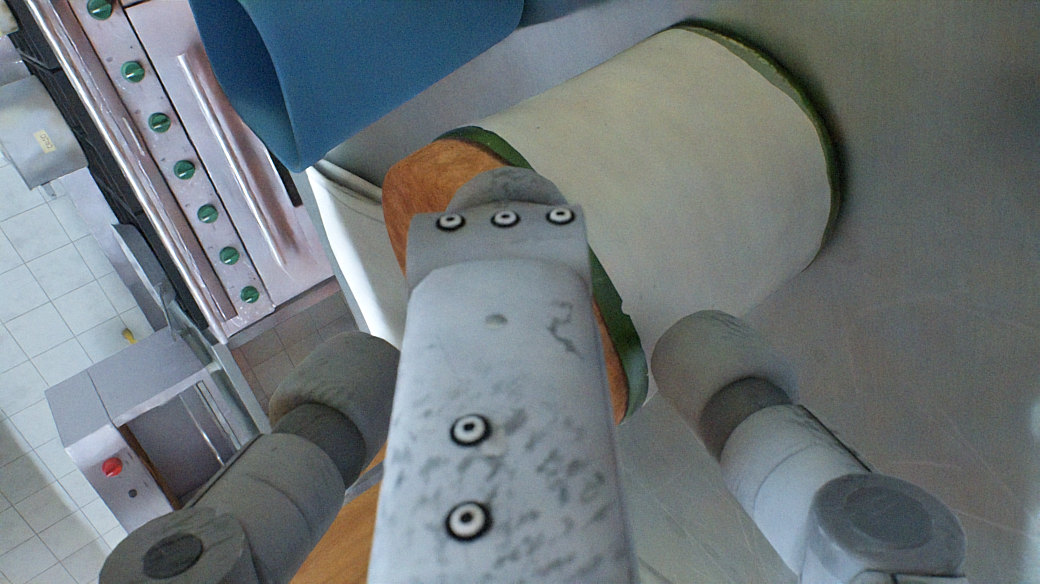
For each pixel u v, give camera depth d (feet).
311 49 0.749
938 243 0.657
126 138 6.373
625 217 0.595
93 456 7.173
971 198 0.614
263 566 0.415
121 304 9.186
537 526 0.192
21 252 8.451
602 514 0.200
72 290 8.843
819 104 0.680
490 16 0.890
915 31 0.583
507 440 0.214
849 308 0.771
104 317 9.119
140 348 8.269
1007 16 0.530
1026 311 0.626
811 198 0.683
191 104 6.597
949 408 0.736
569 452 0.212
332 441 0.486
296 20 0.735
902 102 0.619
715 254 0.633
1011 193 0.588
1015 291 0.625
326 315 10.782
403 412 0.233
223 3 0.871
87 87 5.944
